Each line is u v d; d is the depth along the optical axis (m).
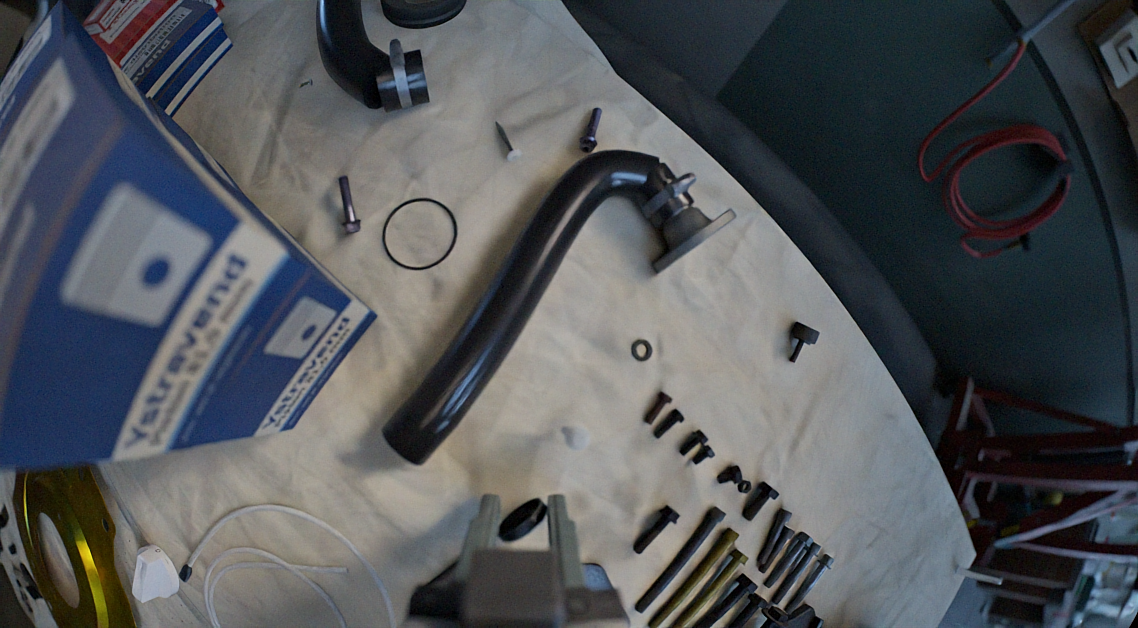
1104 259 0.323
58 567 0.148
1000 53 0.380
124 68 0.207
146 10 0.216
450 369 0.229
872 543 0.273
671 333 0.286
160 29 0.220
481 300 0.246
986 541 0.826
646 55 1.307
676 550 0.256
